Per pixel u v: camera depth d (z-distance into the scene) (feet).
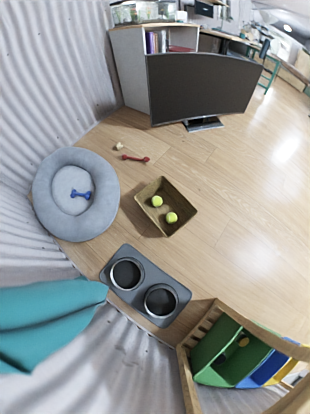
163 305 2.239
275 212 2.745
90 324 1.399
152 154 3.357
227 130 3.603
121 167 3.269
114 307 2.223
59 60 1.709
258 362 1.023
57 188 2.928
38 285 0.861
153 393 0.691
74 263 2.573
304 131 3.794
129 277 2.430
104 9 0.952
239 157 3.266
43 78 1.771
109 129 3.759
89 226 2.287
